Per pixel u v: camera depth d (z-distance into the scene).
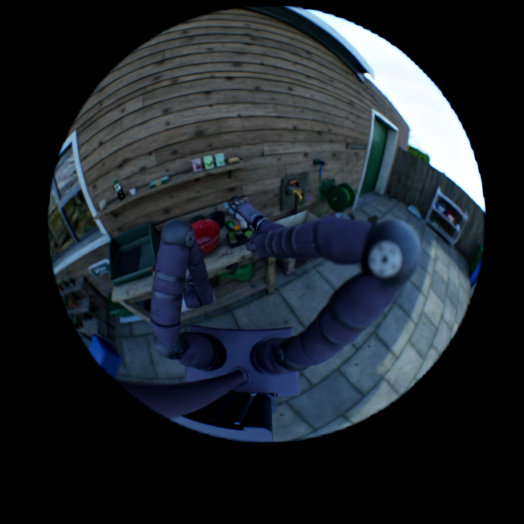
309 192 1.872
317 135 1.418
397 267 0.114
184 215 1.174
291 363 0.238
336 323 0.173
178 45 0.285
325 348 0.183
